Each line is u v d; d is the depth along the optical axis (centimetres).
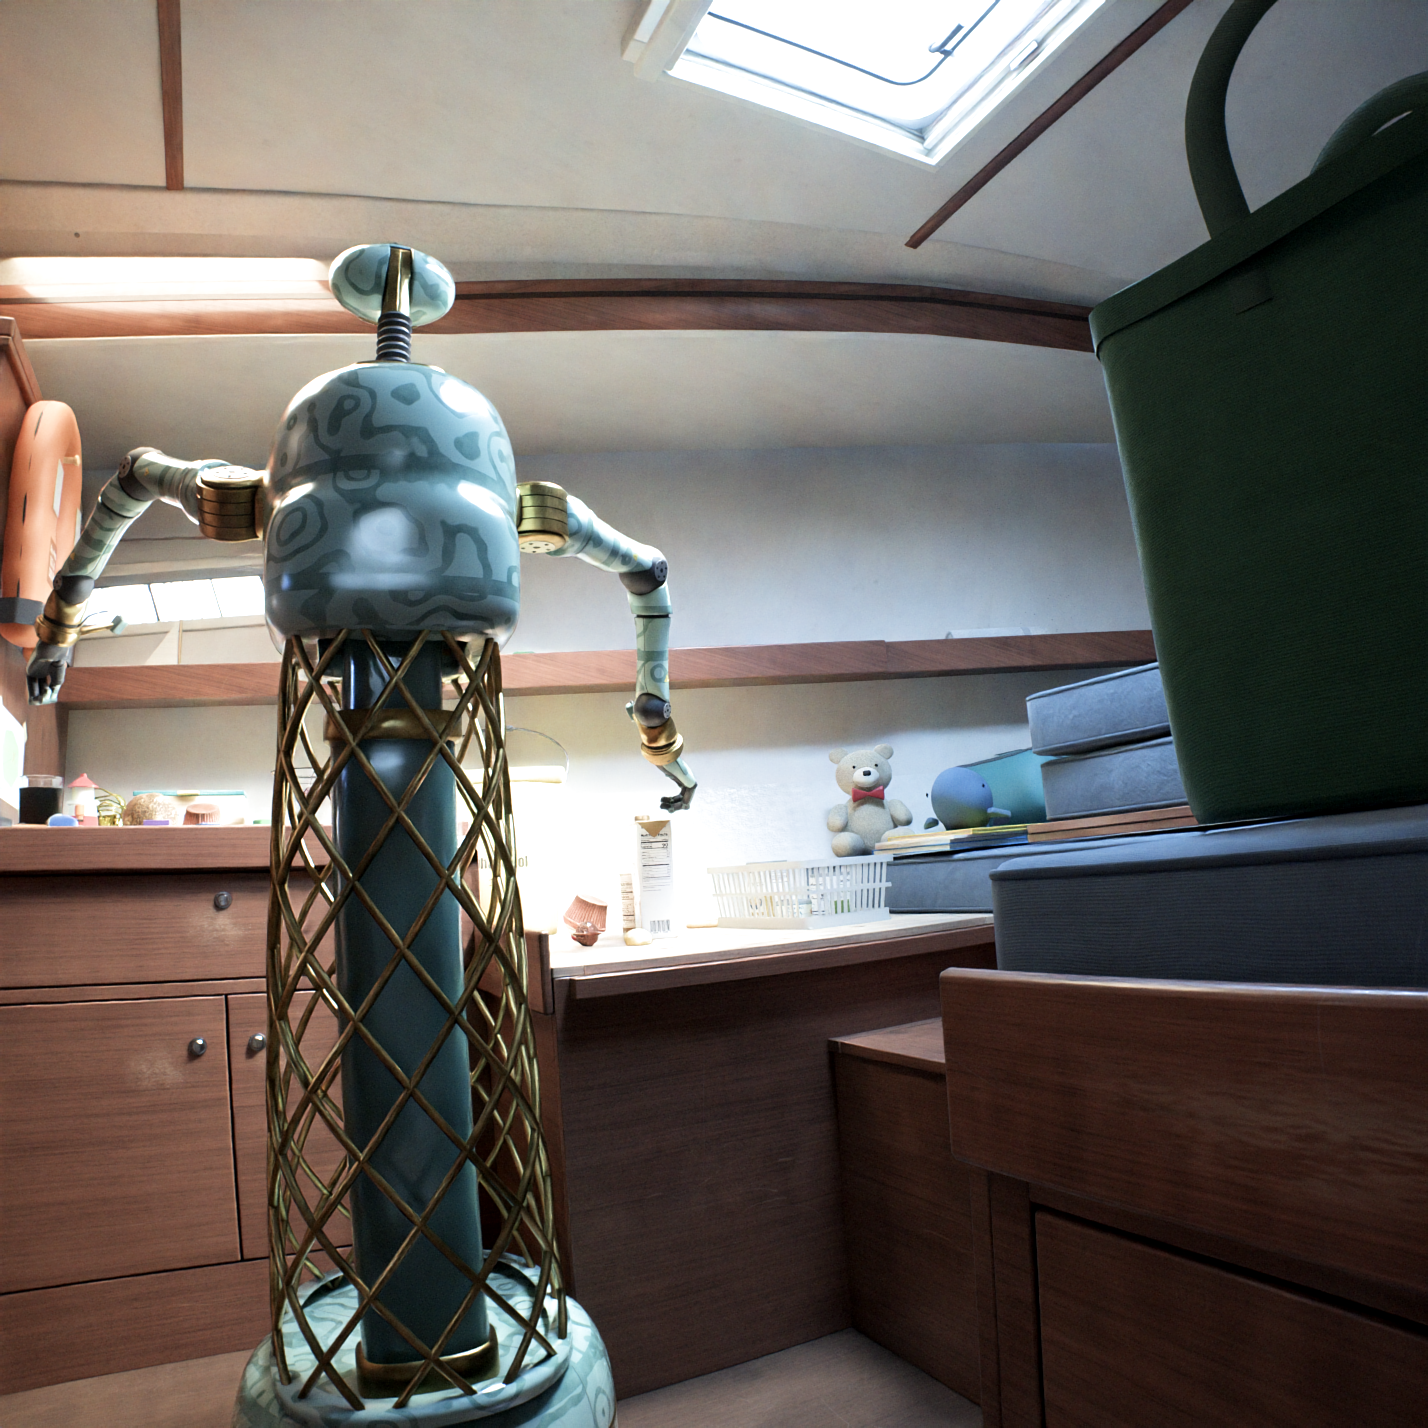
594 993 111.3
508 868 89.3
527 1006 88.4
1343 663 39.7
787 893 150.4
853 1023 128.6
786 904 150.9
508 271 186.1
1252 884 35.3
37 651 122.9
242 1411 77.5
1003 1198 45.0
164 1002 121.7
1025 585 237.4
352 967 83.7
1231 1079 32.8
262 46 132.2
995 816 168.0
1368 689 38.7
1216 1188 32.9
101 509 117.9
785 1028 123.9
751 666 204.2
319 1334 88.5
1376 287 38.4
